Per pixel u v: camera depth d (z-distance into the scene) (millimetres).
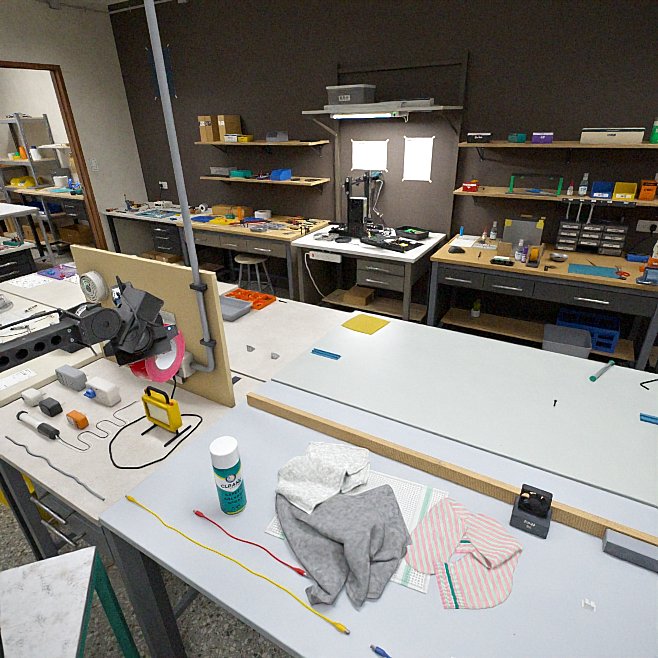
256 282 4133
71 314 737
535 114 2725
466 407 1319
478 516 961
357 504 937
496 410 1302
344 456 1104
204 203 4508
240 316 2000
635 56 2384
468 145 2721
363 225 3163
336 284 4048
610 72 2463
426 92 2998
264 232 3474
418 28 2869
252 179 3718
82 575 901
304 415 1242
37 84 5139
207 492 1046
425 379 1463
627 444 1156
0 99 5652
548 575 837
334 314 2008
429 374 1491
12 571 913
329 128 3305
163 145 4480
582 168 2711
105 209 4527
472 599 797
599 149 2629
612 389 1383
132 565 1170
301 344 1753
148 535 942
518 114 2772
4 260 3298
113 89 4344
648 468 1077
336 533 855
